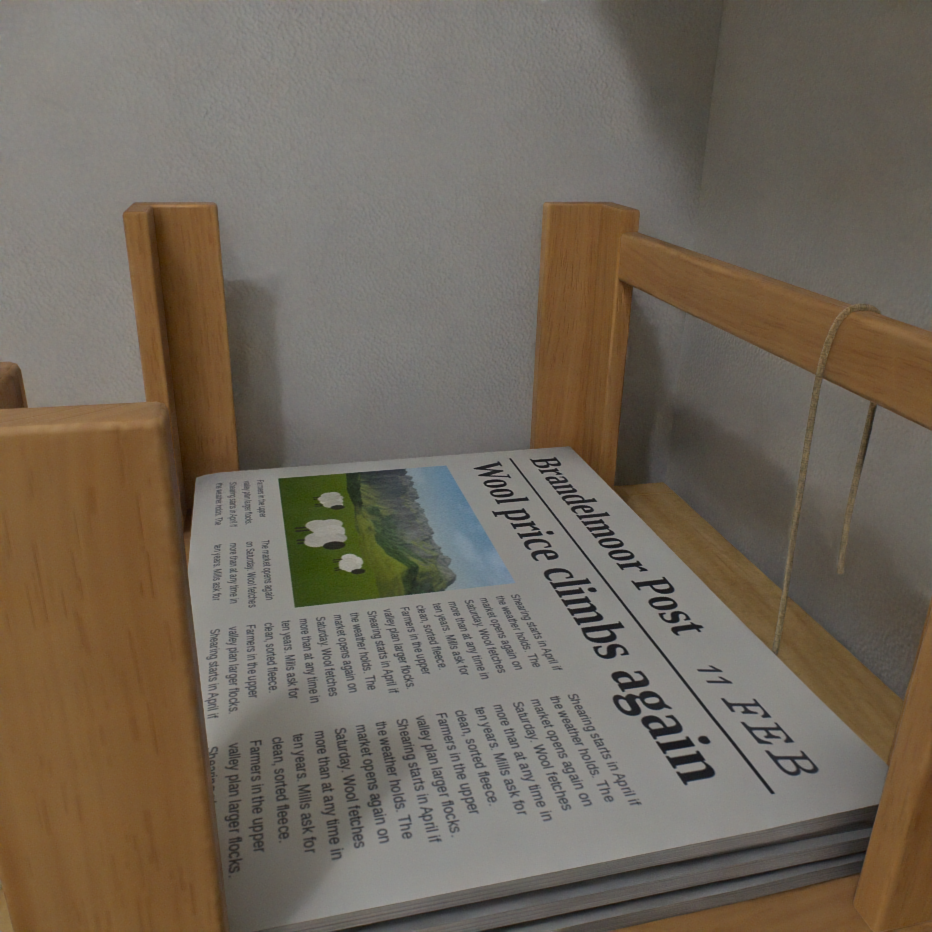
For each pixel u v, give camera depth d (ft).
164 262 1.562
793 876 0.918
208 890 0.655
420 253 1.837
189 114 1.636
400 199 1.785
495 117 1.767
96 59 1.567
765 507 1.763
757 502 1.790
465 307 1.905
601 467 1.814
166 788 0.611
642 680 1.103
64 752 0.581
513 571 1.354
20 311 1.698
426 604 1.260
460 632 1.195
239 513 1.522
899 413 0.946
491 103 1.755
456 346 1.935
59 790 0.591
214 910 0.664
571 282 1.757
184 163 1.666
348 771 0.942
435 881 0.811
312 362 1.872
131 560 0.540
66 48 1.550
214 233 1.563
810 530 1.620
